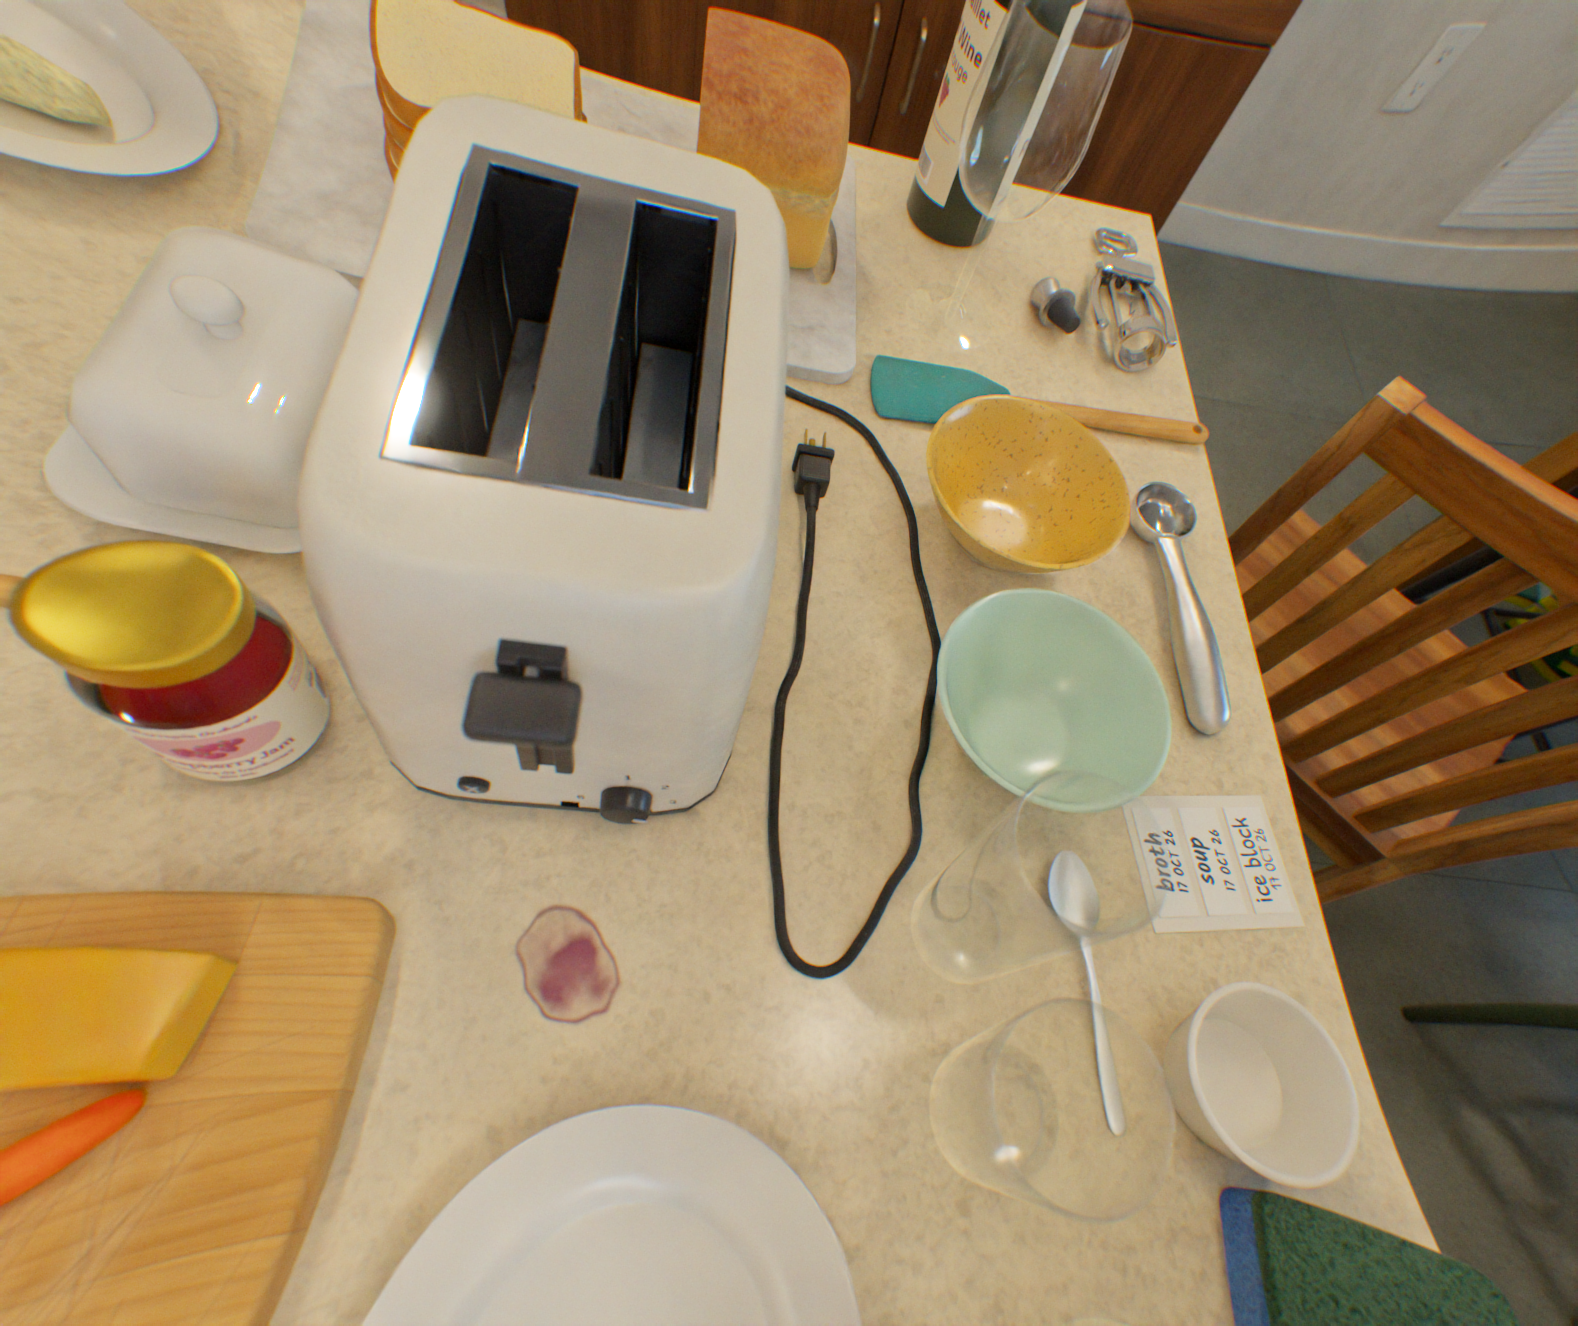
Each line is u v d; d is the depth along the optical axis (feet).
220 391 1.418
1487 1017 4.679
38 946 1.159
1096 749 1.628
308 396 1.486
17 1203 1.068
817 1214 1.208
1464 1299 1.329
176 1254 1.062
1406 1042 4.975
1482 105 7.455
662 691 1.058
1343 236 8.114
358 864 1.332
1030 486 1.927
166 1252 1.062
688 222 1.243
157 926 1.184
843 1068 1.357
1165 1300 1.321
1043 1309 1.276
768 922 1.431
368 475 0.924
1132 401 2.246
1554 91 7.489
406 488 0.928
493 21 1.976
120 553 1.115
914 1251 1.269
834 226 2.233
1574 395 8.189
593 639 0.970
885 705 1.670
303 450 1.470
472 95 1.232
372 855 1.342
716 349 1.120
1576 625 2.611
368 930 1.230
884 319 2.172
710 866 1.451
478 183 1.153
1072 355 2.275
